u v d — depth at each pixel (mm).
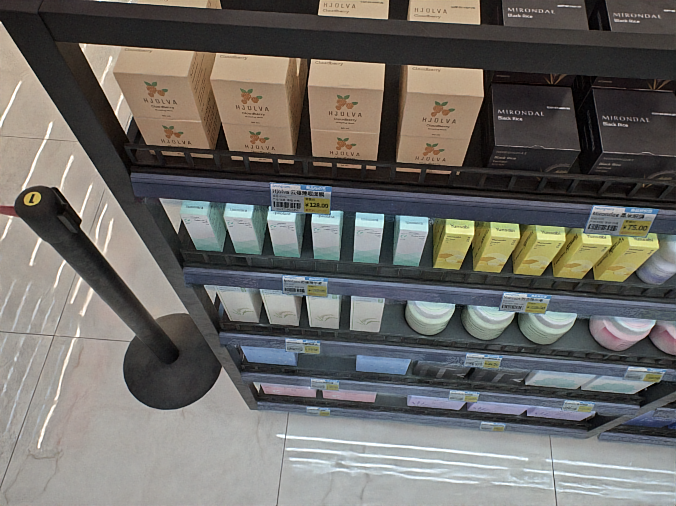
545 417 1599
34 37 464
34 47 474
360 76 530
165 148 600
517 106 603
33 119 2269
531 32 435
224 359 1251
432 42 436
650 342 1090
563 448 1674
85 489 1616
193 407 1726
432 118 549
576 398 1316
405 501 1603
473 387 1323
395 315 1114
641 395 1311
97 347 1816
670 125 590
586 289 819
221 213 826
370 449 1669
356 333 1060
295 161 636
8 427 1697
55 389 1752
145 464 1648
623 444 1681
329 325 1087
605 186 595
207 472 1638
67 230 1030
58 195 1024
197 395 1726
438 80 528
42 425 1700
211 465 1647
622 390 1303
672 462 1659
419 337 1055
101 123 558
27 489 1616
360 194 623
